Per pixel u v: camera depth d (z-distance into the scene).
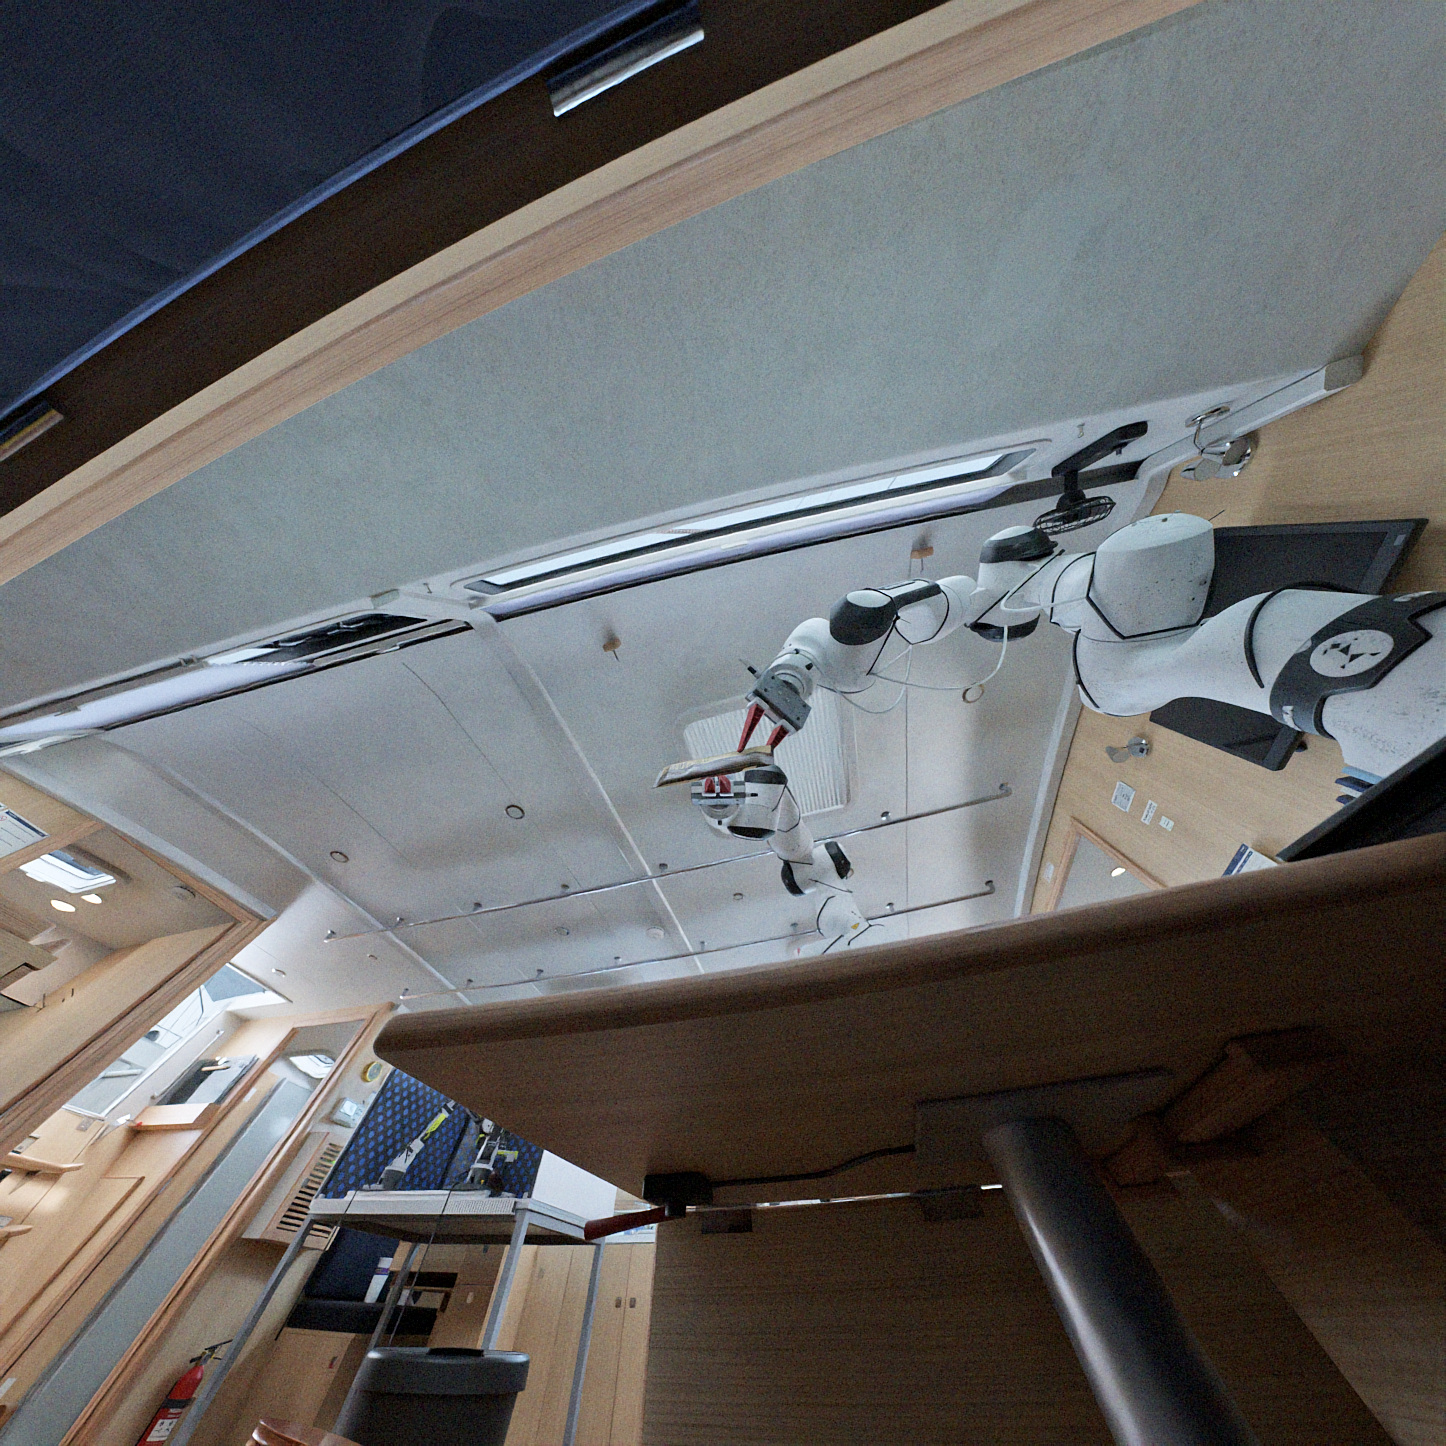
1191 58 0.421
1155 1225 0.428
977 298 0.569
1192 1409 0.194
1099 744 1.433
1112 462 0.967
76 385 0.227
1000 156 0.470
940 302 0.571
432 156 0.183
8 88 0.115
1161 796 1.233
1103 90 0.436
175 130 0.139
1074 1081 0.287
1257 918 0.179
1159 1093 0.309
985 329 0.596
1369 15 0.402
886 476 0.790
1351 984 0.214
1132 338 0.611
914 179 0.482
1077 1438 0.338
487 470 0.691
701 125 0.180
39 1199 1.878
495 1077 0.283
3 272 0.160
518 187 0.189
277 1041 2.668
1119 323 0.597
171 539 0.715
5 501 0.260
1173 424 0.790
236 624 0.854
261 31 0.124
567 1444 1.279
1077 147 0.467
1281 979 0.210
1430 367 0.574
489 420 0.638
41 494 0.260
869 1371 0.404
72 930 2.291
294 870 1.923
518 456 0.680
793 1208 0.535
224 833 1.782
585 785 1.636
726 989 0.228
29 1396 1.797
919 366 0.627
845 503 0.997
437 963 2.443
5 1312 1.623
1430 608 0.242
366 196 0.189
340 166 0.173
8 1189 1.810
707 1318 0.468
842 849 1.100
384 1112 1.958
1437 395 0.575
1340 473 0.697
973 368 0.632
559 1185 1.561
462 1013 0.264
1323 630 0.279
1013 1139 0.311
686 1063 0.262
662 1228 0.553
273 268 0.203
